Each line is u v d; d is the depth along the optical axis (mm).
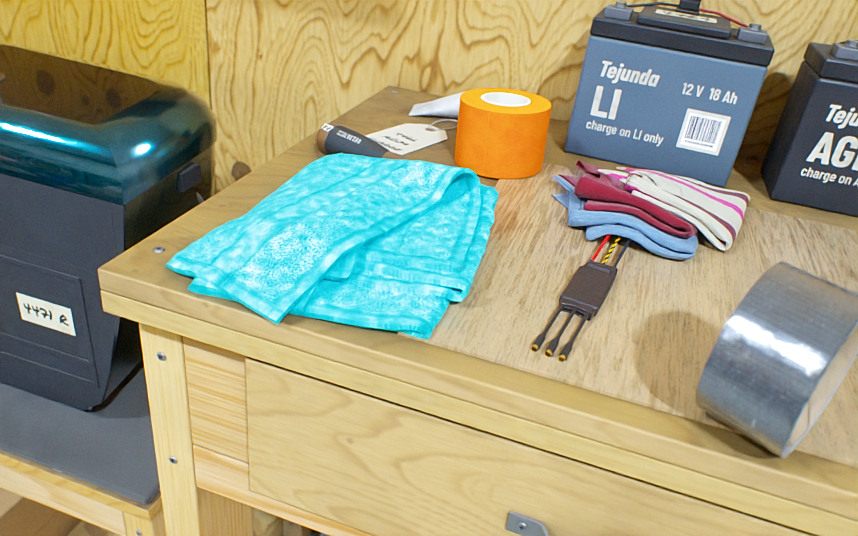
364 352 426
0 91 685
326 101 967
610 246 574
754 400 343
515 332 451
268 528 1241
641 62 698
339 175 565
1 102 659
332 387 455
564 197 646
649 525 422
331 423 471
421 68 901
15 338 779
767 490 379
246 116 1020
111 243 664
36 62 777
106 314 714
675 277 540
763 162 772
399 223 521
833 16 731
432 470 460
